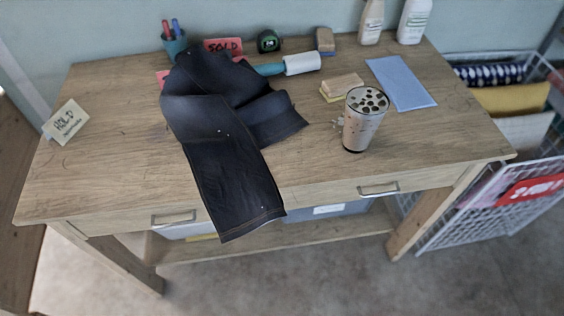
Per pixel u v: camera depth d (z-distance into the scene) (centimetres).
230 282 141.9
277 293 138.8
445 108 82.6
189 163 71.9
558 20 110.1
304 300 136.8
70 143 76.4
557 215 158.8
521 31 115.0
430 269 144.0
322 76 91.0
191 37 98.7
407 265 145.5
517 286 136.9
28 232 105.6
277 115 80.9
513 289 136.2
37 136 118.9
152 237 134.4
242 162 71.8
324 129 78.3
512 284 137.6
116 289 139.4
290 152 73.9
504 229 142.5
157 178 69.7
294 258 148.5
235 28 98.7
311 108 82.9
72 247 151.5
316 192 78.3
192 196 66.8
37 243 109.7
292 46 100.4
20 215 63.8
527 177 100.8
